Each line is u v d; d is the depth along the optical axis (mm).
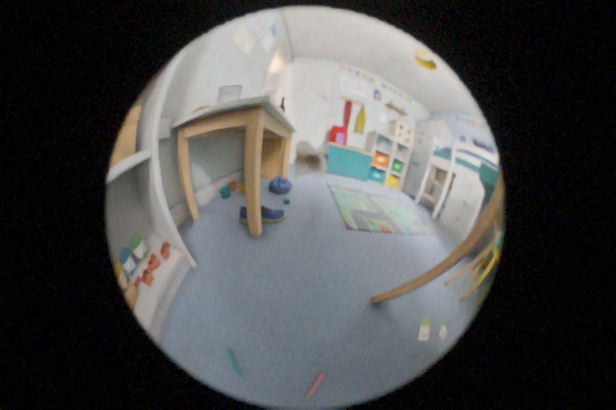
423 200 1514
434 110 889
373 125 1628
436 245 493
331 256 408
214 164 595
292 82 1255
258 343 132
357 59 766
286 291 273
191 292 171
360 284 308
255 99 192
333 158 1586
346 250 442
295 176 1297
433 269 103
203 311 147
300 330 182
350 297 269
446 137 790
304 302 251
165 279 110
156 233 192
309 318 212
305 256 395
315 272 342
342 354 120
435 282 248
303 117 1592
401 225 664
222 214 512
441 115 769
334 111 1583
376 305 237
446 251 425
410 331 119
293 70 1106
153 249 141
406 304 213
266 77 710
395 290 180
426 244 503
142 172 84
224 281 249
